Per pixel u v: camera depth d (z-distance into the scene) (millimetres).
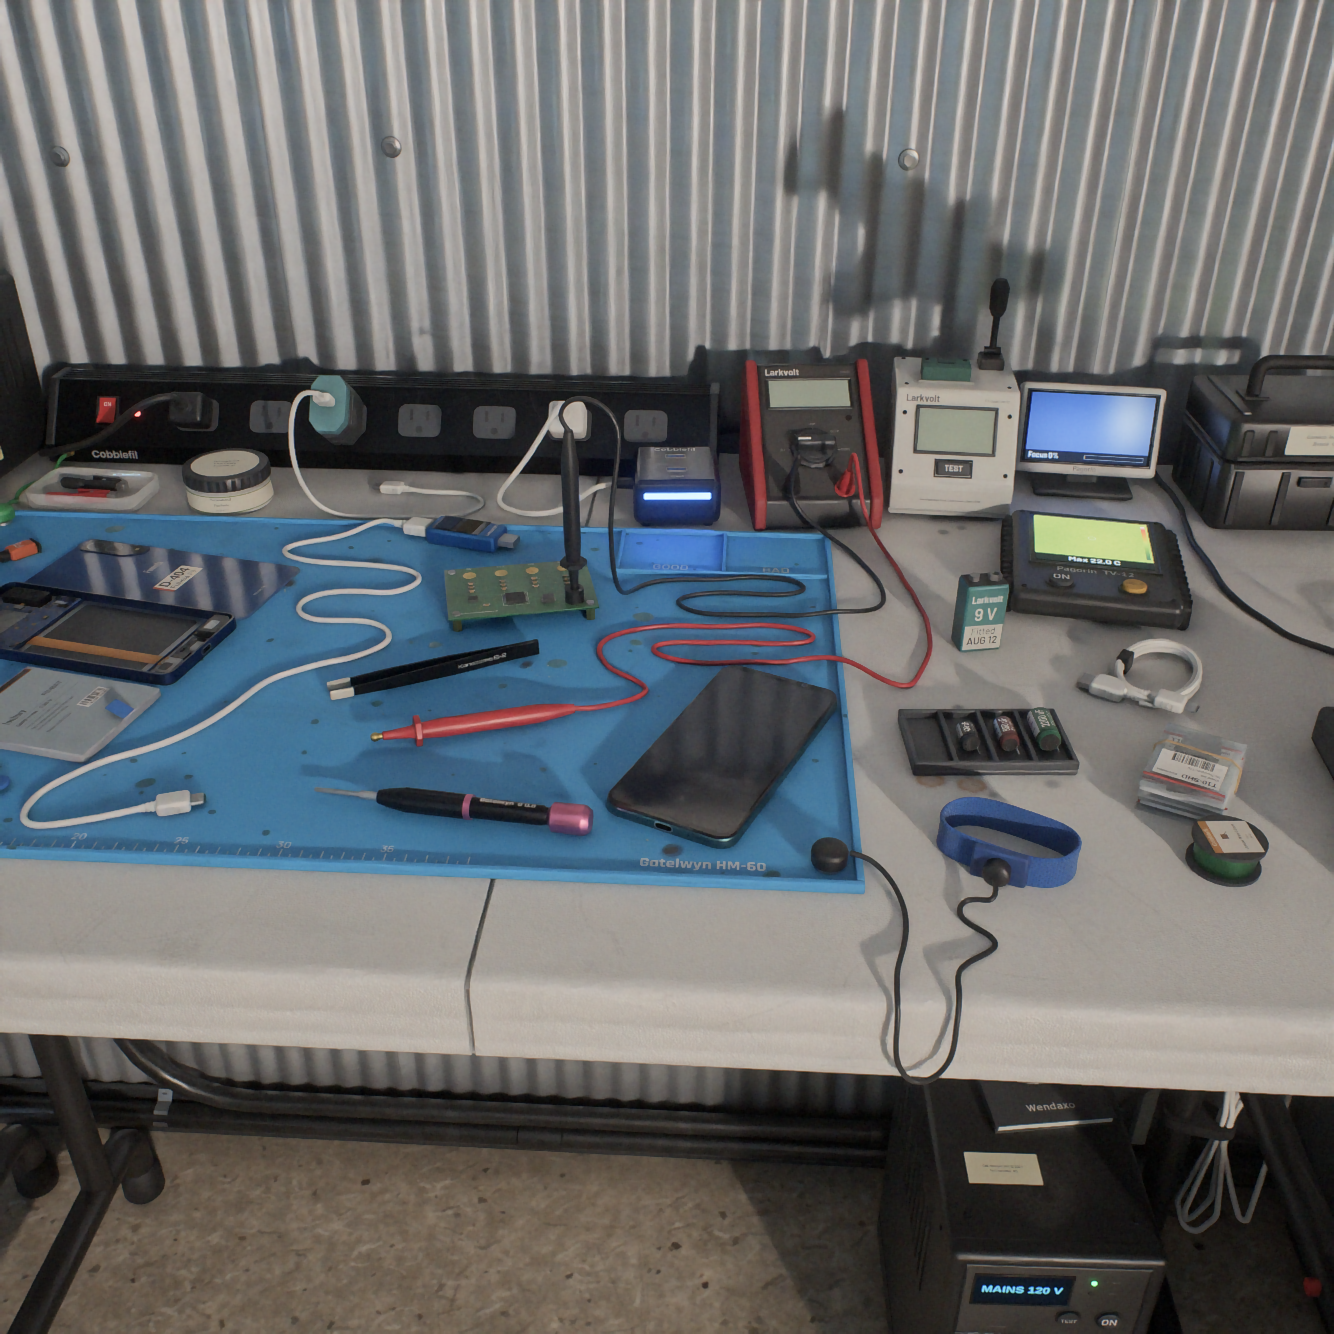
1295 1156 985
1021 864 606
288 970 568
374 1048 583
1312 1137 1360
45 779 678
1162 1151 1249
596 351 1060
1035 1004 553
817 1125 1467
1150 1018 549
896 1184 1312
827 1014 557
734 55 939
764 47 940
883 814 660
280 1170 1522
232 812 655
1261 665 785
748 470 955
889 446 978
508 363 1071
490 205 1004
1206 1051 556
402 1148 1549
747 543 916
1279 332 1020
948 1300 1053
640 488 924
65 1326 1360
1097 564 850
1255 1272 1418
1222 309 1012
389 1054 1493
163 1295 1389
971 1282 1039
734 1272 1415
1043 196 977
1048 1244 1032
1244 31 912
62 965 572
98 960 572
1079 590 821
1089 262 1005
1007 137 958
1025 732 708
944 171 972
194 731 712
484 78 959
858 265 1009
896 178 977
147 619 816
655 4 926
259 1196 1493
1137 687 763
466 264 1033
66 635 799
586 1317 1371
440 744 706
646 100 958
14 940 581
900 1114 1295
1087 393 974
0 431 994
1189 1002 553
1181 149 954
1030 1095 1146
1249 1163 1460
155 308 1065
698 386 1026
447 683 759
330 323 1057
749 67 945
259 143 989
